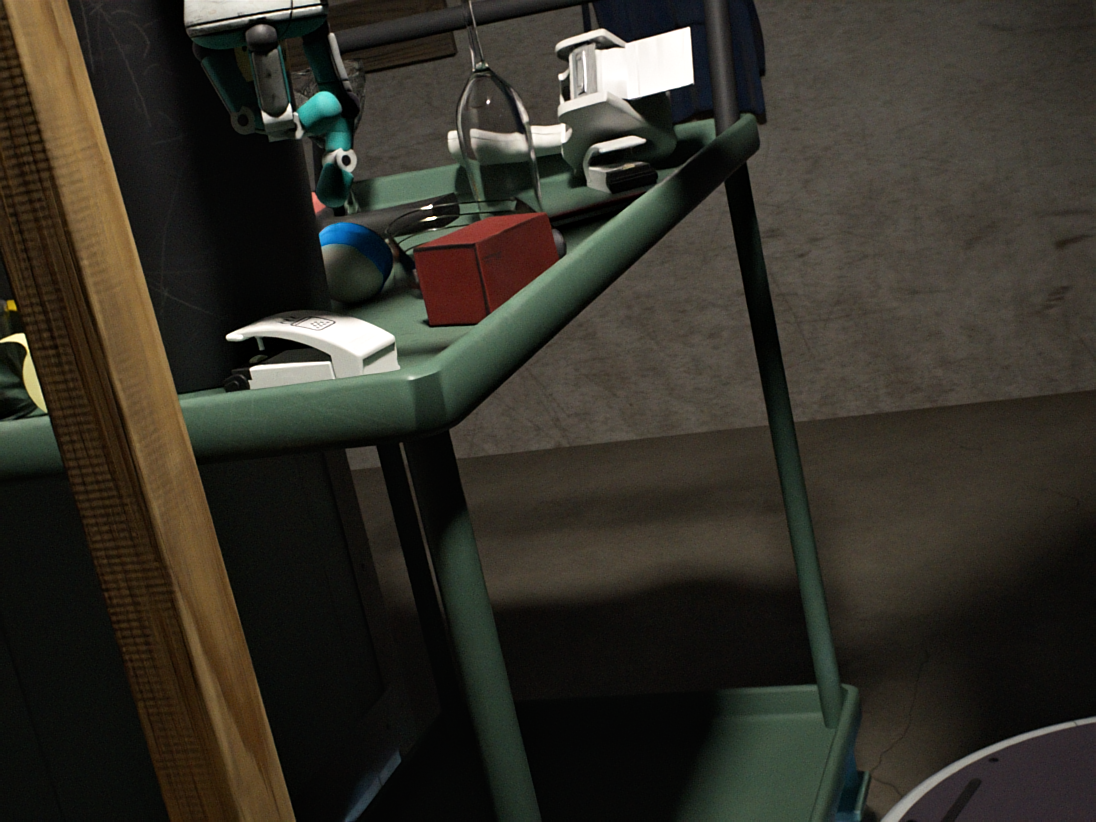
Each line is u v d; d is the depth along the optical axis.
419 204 1.242
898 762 1.942
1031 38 2.957
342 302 1.149
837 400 3.272
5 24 0.605
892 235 3.140
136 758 1.377
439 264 0.995
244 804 0.687
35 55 0.613
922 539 2.583
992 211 3.070
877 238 3.150
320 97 0.831
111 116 0.925
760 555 2.661
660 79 1.388
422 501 0.808
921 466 2.905
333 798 1.672
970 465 2.858
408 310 1.087
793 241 3.201
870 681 2.156
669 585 2.620
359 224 1.254
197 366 0.971
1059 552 2.425
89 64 0.916
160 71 0.919
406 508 1.701
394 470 1.690
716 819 1.509
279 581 1.627
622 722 1.730
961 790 1.401
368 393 0.776
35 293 0.638
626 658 2.386
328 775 1.668
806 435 3.213
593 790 1.609
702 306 3.298
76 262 0.628
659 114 1.451
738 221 1.500
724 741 1.649
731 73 1.486
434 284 1.002
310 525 1.698
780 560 2.623
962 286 3.129
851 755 1.564
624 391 3.405
